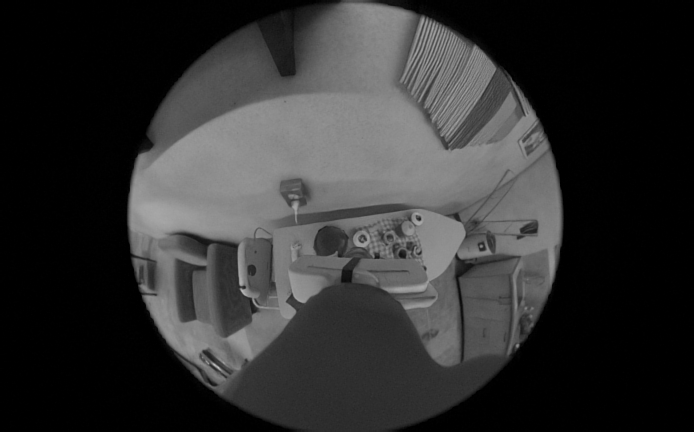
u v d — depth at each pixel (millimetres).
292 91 149
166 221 286
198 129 120
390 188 573
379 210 831
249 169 291
